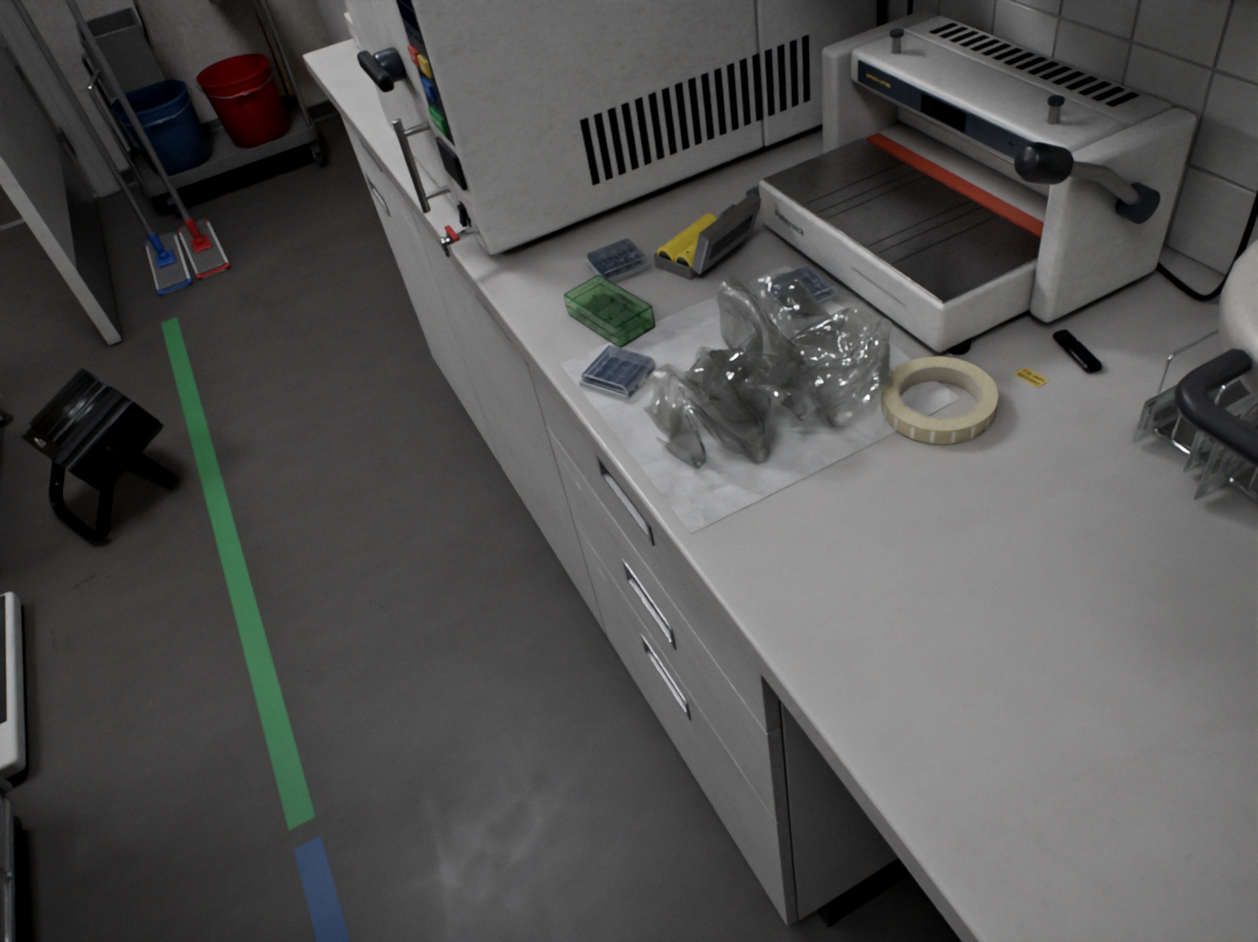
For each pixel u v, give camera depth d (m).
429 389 2.576
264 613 2.097
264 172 3.691
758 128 1.326
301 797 1.765
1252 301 0.416
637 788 1.681
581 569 1.717
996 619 0.774
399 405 2.546
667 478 0.941
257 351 2.827
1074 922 0.610
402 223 1.895
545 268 1.244
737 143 1.324
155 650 2.069
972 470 0.891
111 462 2.268
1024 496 0.860
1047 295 0.978
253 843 1.715
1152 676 0.720
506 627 1.972
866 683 0.751
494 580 2.067
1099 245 0.958
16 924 1.674
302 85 3.857
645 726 1.764
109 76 2.889
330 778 1.785
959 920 0.628
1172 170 0.942
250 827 1.738
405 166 1.515
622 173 1.267
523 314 1.178
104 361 2.910
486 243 1.238
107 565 2.278
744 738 1.112
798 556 0.849
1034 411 0.933
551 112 1.172
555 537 1.848
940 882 0.639
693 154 1.302
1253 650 0.723
